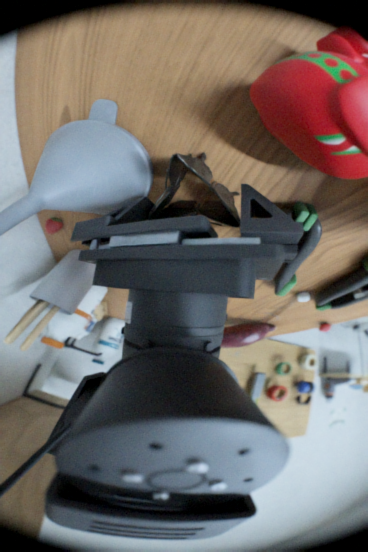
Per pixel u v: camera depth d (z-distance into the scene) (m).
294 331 0.405
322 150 0.053
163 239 0.082
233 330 0.367
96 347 0.594
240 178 0.121
